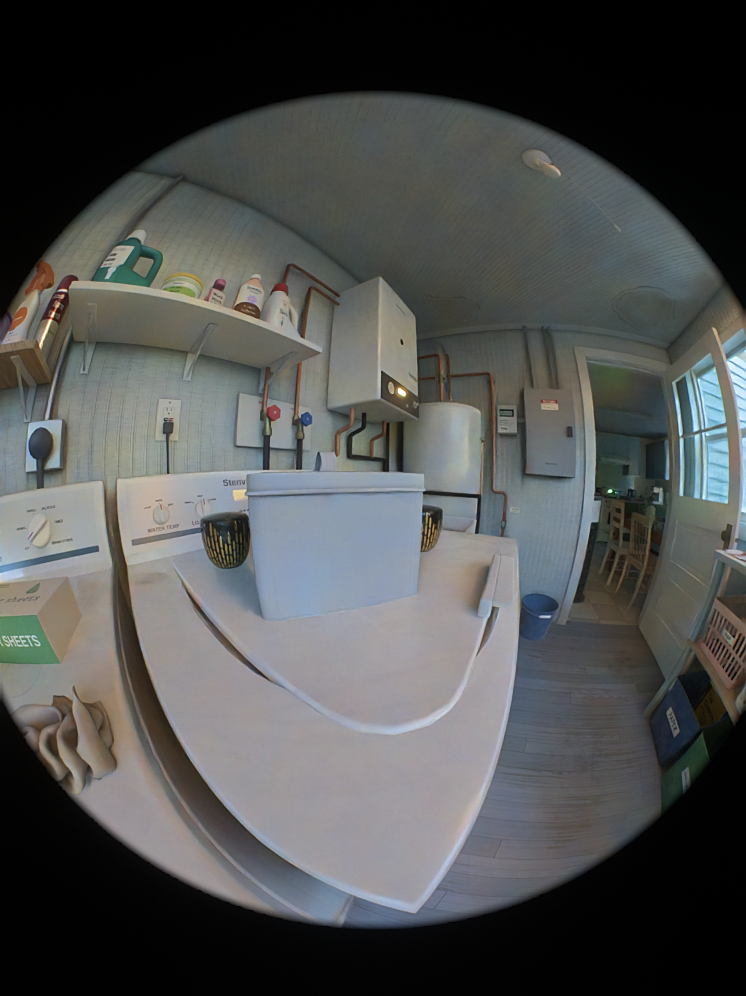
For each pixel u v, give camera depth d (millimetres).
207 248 317
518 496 1510
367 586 253
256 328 427
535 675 950
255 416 674
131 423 358
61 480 204
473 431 1255
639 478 2955
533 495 1450
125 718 53
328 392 952
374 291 762
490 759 74
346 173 235
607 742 334
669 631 556
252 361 602
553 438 1233
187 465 522
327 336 899
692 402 462
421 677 149
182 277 235
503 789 362
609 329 804
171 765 60
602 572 2085
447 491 1275
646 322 494
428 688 137
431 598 273
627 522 1657
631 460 2859
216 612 210
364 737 101
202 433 547
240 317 370
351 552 240
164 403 424
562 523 1350
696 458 529
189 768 88
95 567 219
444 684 139
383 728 105
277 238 503
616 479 3307
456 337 1546
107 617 139
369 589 254
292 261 615
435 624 219
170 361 405
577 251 364
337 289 878
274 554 208
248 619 210
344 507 230
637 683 534
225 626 191
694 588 431
